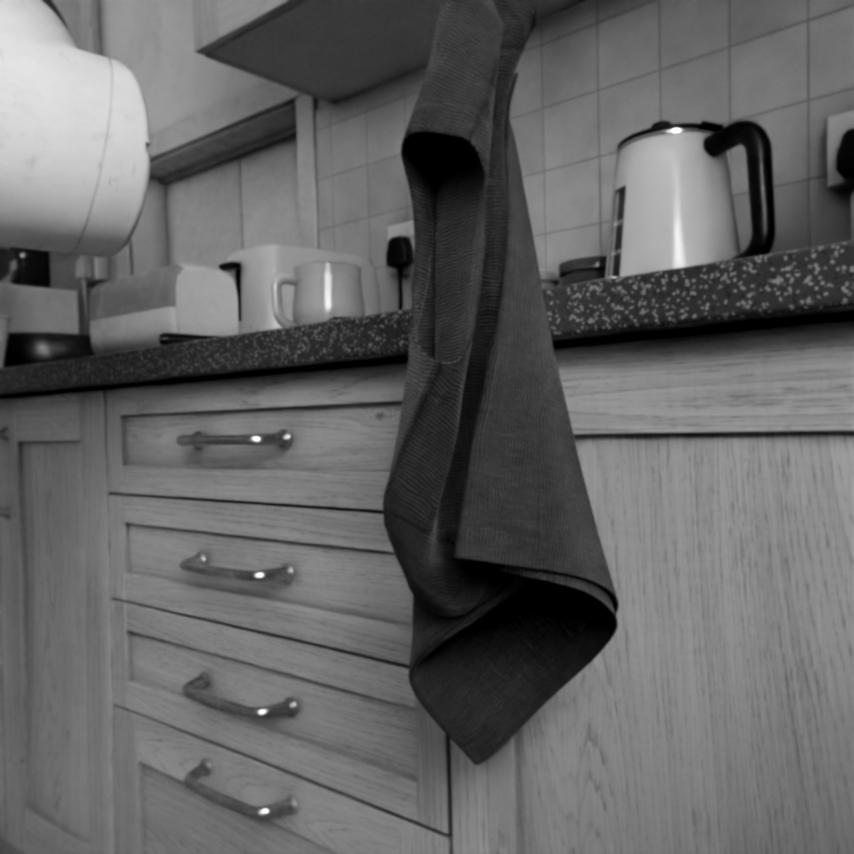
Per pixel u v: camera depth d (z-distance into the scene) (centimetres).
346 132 164.2
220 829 100.1
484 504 44.3
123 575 112.1
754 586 57.7
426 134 48.9
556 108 132.7
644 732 63.4
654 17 121.7
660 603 62.3
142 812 111.3
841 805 54.5
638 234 91.8
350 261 141.2
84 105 61.7
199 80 197.4
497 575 48.9
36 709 131.8
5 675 137.1
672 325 56.8
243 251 134.0
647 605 63.0
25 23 63.0
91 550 117.7
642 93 123.1
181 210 221.3
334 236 167.3
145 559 109.9
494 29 45.7
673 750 61.9
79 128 61.3
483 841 72.9
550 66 133.3
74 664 123.4
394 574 80.2
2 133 58.2
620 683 64.6
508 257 47.1
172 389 103.4
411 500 44.0
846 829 54.4
